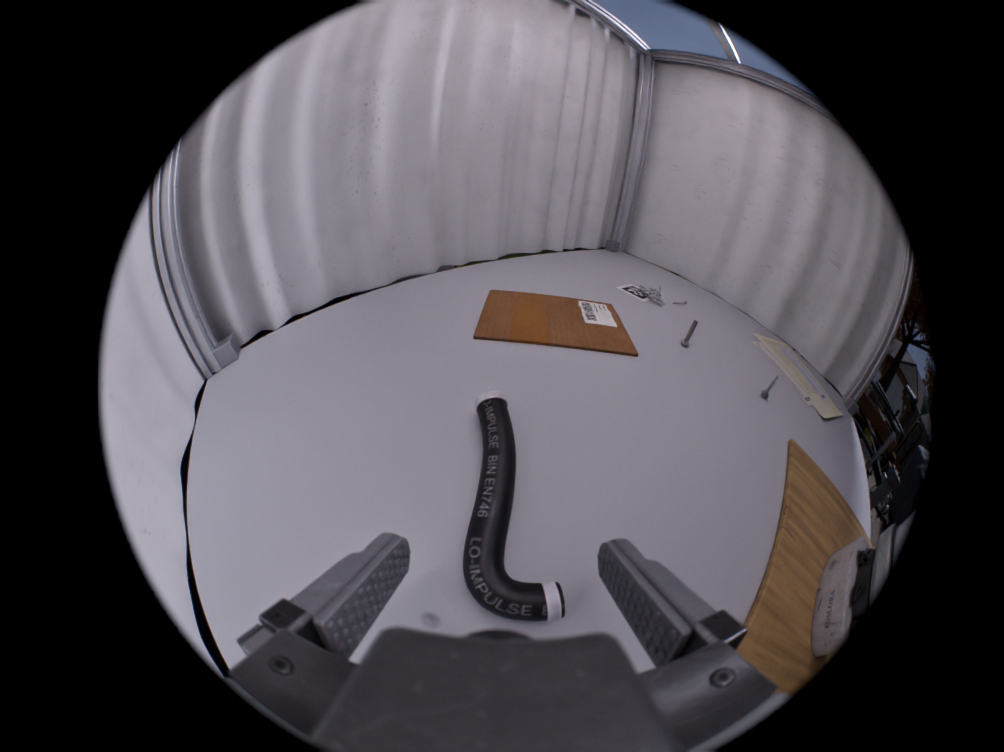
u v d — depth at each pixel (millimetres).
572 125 402
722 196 445
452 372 255
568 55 223
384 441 189
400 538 77
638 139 488
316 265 313
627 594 55
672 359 311
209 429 149
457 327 318
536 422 218
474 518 136
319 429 186
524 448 198
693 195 518
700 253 605
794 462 175
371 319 324
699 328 404
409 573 120
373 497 153
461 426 208
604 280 512
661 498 169
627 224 723
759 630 61
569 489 174
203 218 99
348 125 183
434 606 108
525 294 398
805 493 143
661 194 592
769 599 78
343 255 339
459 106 260
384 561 61
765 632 56
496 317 334
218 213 122
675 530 149
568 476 182
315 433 183
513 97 286
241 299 239
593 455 197
